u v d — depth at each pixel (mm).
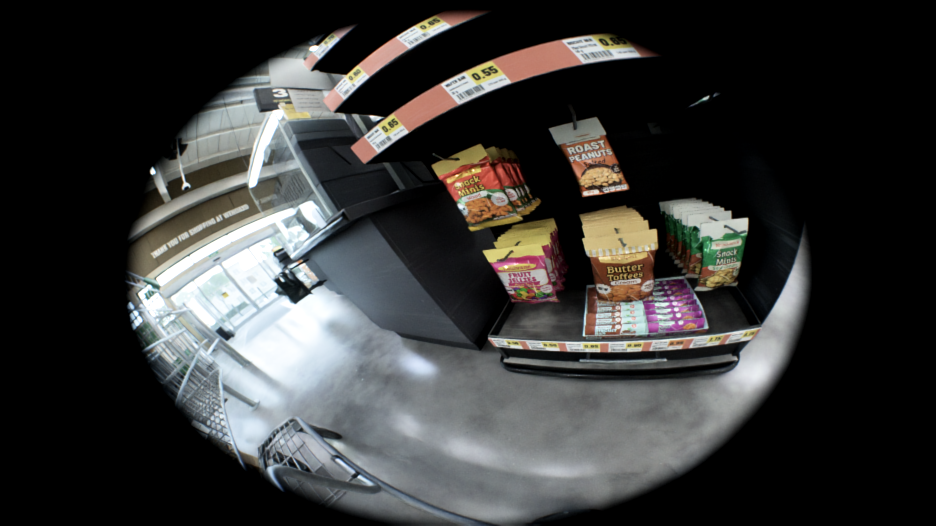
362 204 378
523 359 556
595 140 232
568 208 516
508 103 224
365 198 489
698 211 243
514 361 561
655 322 314
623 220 334
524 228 516
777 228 98
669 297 346
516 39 111
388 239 459
